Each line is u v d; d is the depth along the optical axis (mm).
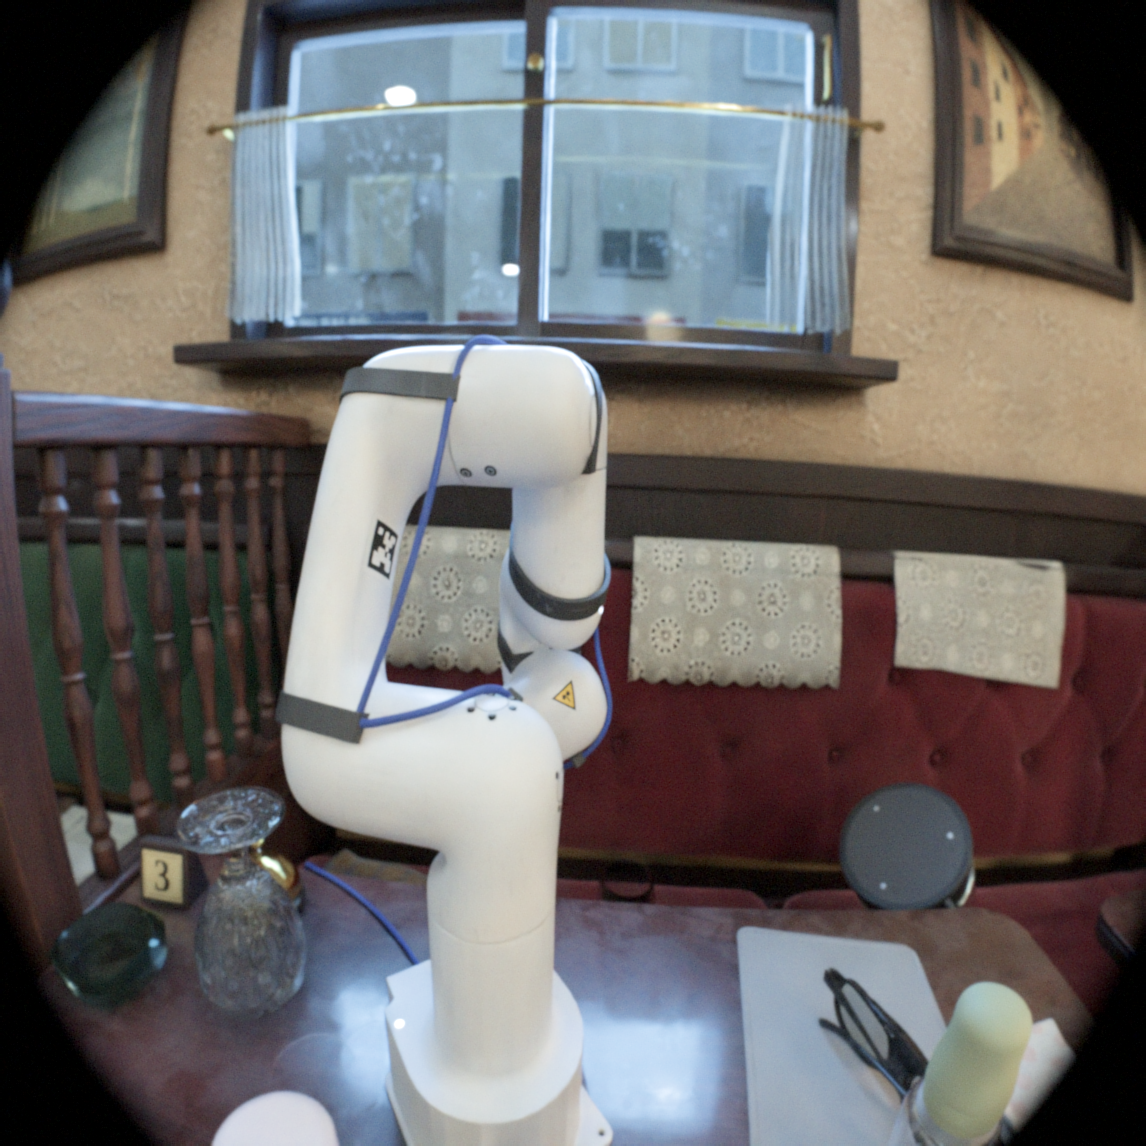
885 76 891
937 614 940
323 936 524
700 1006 473
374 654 355
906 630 939
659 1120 378
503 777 292
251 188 916
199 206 987
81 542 1035
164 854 532
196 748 1013
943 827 679
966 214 913
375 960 504
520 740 302
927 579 951
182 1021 412
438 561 979
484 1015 312
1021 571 945
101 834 583
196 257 1005
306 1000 454
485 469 355
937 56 859
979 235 899
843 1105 380
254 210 944
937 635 937
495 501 1053
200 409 722
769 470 1006
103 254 988
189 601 764
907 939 540
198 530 758
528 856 300
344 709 302
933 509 1015
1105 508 981
